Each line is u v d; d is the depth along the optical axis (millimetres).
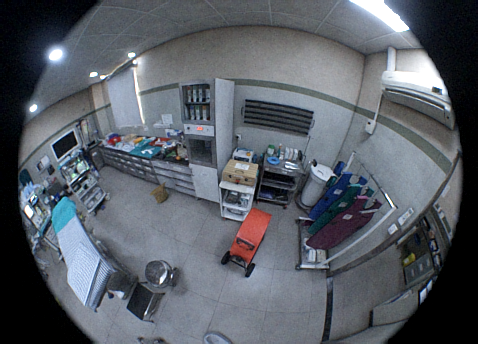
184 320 738
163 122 2288
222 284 1198
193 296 1021
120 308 527
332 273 1103
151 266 1035
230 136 1965
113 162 2579
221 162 1800
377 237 665
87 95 1624
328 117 1518
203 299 1011
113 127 2782
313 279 1193
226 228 1869
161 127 2343
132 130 2645
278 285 1191
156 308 762
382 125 769
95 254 513
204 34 1142
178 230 1745
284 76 1375
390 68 362
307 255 1366
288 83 1422
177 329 611
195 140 1707
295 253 1545
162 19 562
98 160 2583
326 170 1755
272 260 1480
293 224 1956
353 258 880
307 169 2147
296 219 1937
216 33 1122
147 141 2292
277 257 1513
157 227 1717
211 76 1590
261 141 2075
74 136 967
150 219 1807
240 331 707
